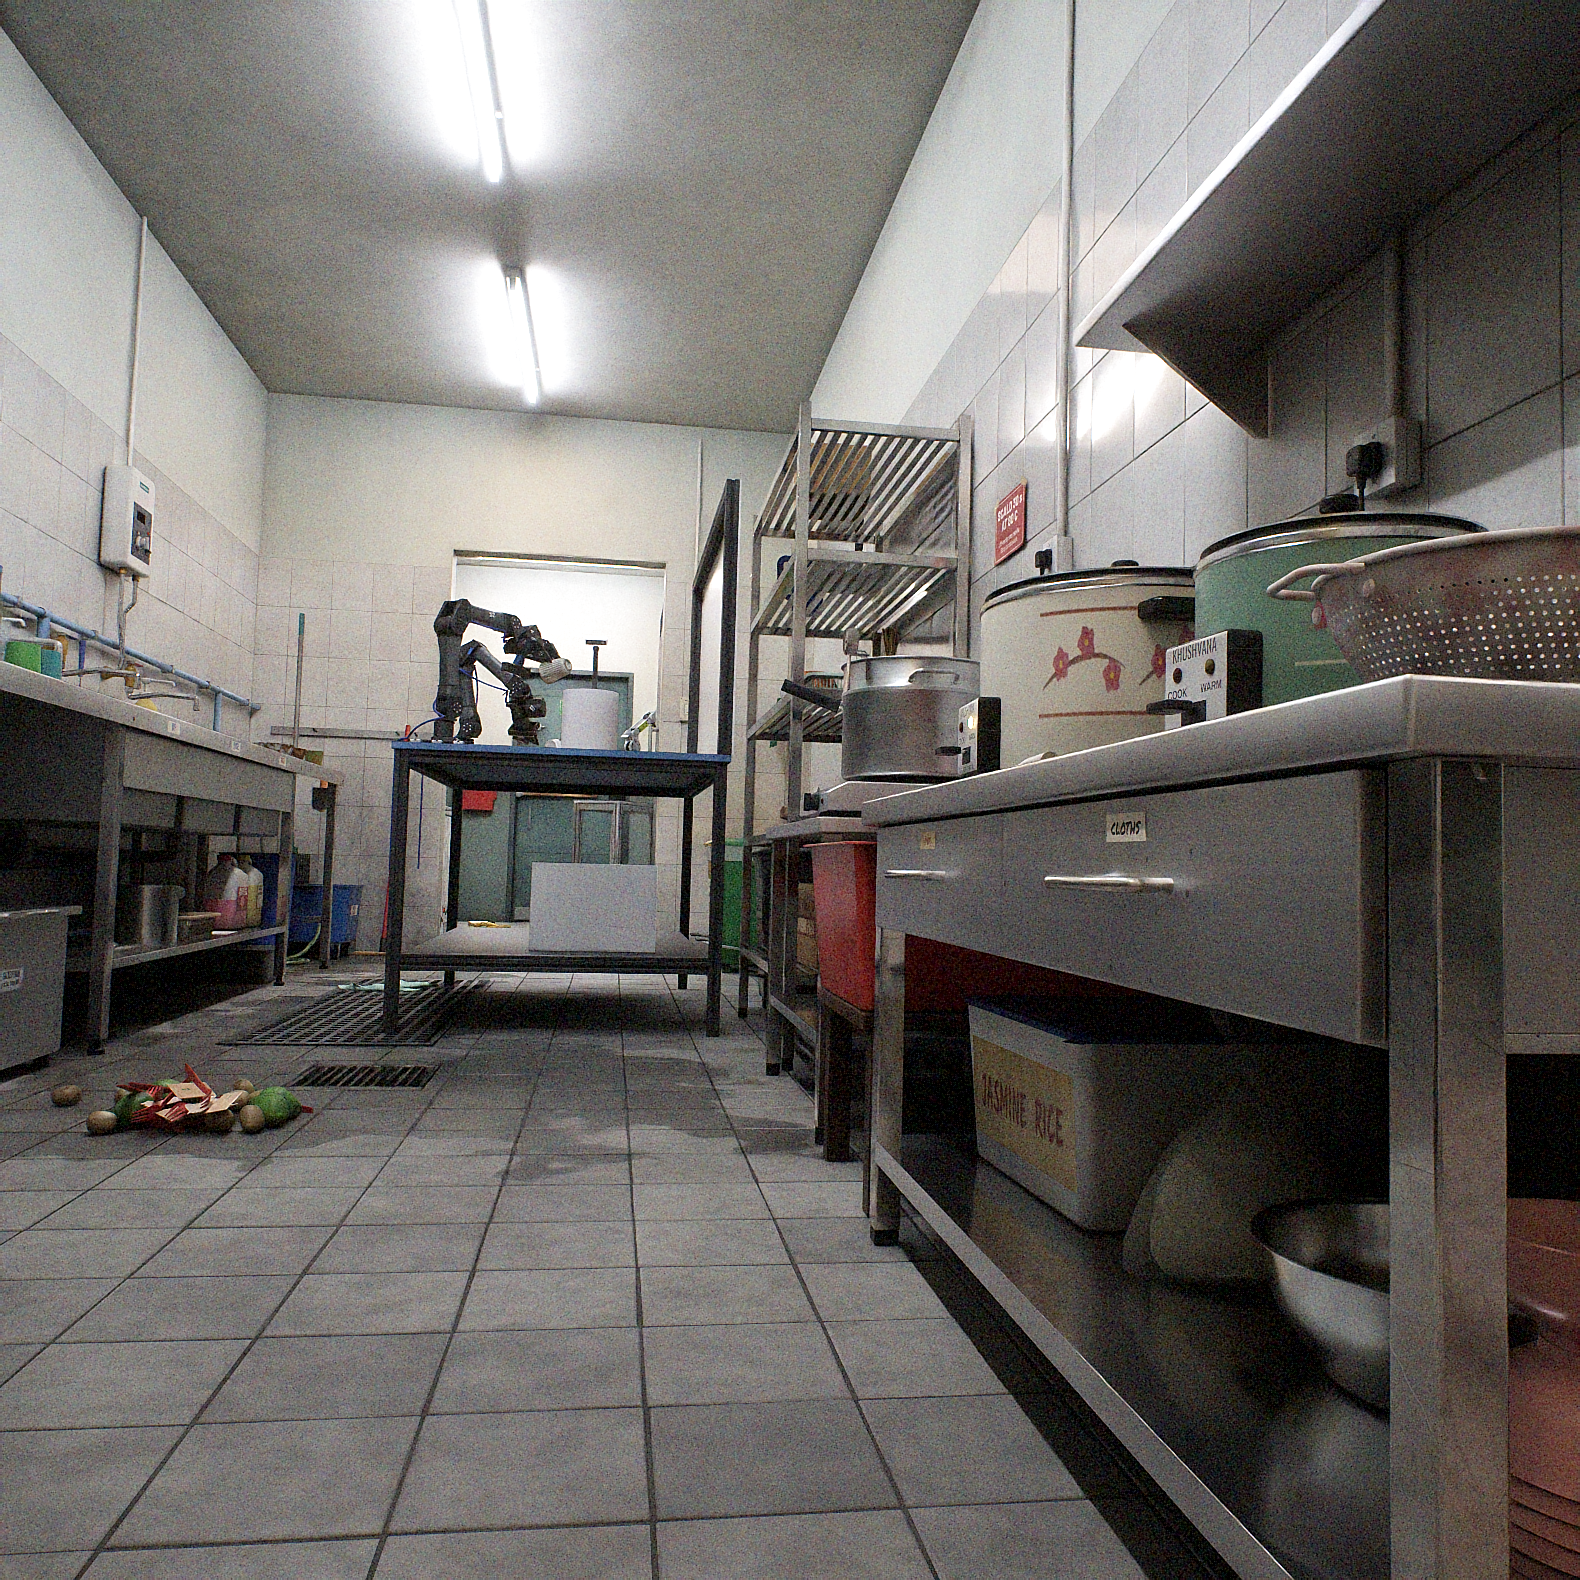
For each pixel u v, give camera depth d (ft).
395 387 20.174
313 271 16.230
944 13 11.017
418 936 20.411
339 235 15.267
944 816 4.384
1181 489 6.580
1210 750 2.360
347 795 20.368
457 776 15.181
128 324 14.728
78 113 12.876
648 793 16.286
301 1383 3.853
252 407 19.711
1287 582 2.417
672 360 18.786
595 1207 5.899
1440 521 3.253
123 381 14.643
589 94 12.321
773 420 21.200
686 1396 3.832
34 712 10.050
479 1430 3.563
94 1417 3.584
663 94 12.289
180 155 13.603
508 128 12.933
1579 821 1.984
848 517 13.172
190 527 17.090
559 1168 6.624
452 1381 3.893
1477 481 4.297
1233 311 5.463
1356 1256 3.337
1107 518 7.572
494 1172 6.499
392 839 11.422
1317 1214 3.339
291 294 16.916
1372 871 1.956
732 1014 13.628
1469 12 3.550
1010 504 9.403
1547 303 3.999
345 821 20.340
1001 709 4.717
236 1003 13.407
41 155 12.424
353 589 20.571
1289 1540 2.233
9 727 10.020
